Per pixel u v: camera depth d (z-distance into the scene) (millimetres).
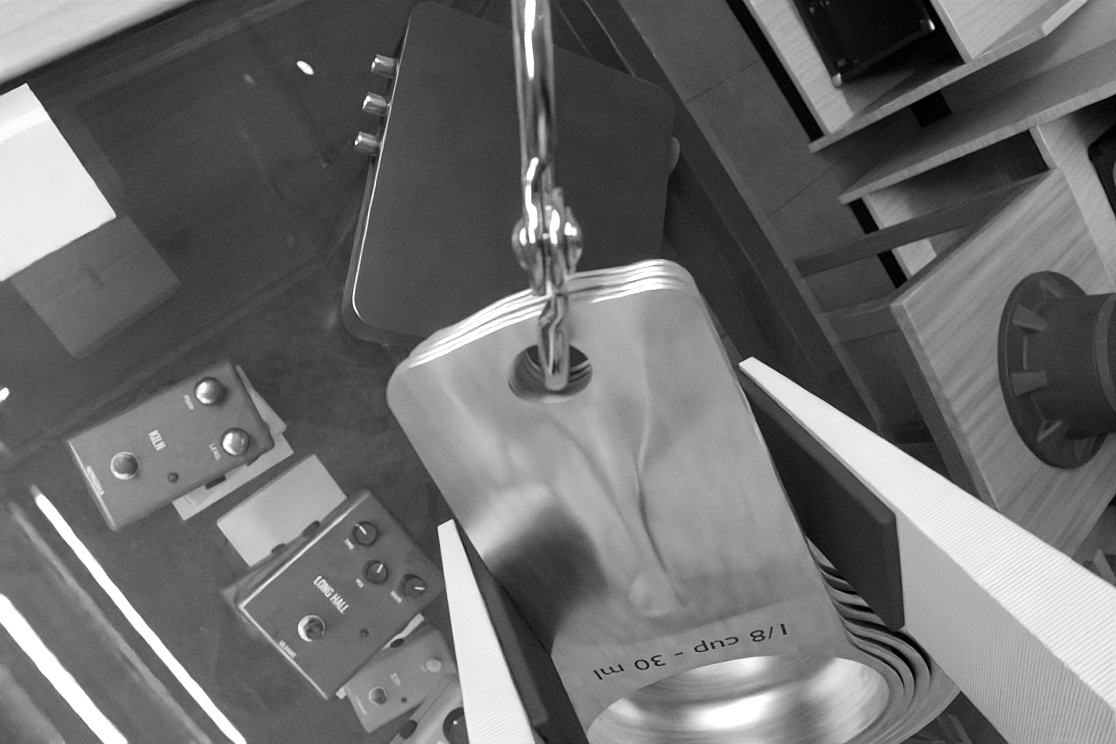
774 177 1708
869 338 1781
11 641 991
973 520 72
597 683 110
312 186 740
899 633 122
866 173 1846
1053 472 757
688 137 426
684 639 103
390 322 298
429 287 306
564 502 78
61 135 341
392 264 300
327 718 1020
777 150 1723
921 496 77
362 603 514
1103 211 1411
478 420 73
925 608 82
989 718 79
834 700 143
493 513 81
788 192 1721
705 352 69
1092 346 681
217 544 987
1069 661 59
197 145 462
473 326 73
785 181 1721
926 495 76
